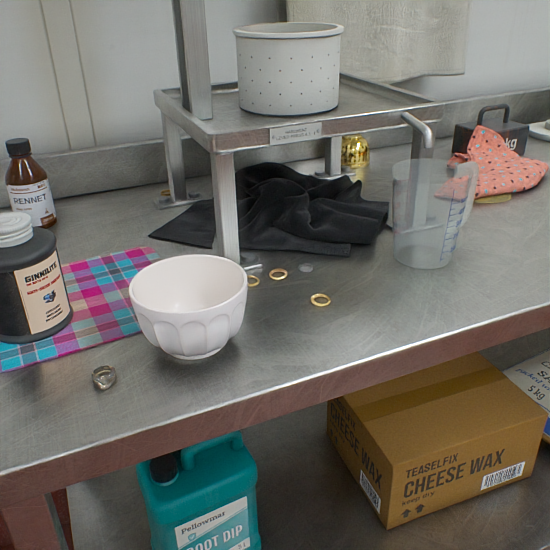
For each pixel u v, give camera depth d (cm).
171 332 53.0
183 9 68.2
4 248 56.8
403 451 103.3
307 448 128.1
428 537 107.7
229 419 52.7
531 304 65.2
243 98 78.4
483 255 76.2
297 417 137.0
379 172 107.1
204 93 73.7
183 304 62.7
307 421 135.7
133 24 94.3
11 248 56.9
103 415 50.6
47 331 60.6
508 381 119.8
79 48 92.5
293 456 126.2
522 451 114.0
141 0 93.2
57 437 48.3
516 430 109.7
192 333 53.1
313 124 68.2
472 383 119.4
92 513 114.1
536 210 89.3
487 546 105.8
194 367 56.3
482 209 90.2
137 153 100.2
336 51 75.4
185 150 103.6
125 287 70.2
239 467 94.0
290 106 75.1
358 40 104.3
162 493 89.7
